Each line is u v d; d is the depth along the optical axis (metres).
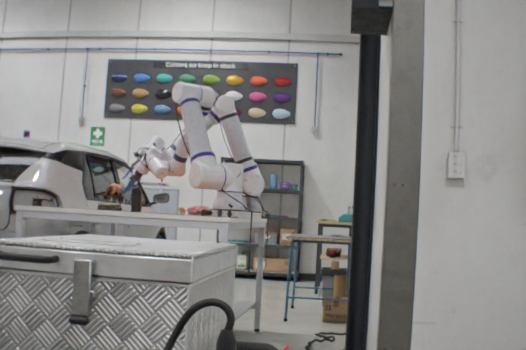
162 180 11.319
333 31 11.242
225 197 4.553
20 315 1.120
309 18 11.288
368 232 4.649
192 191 11.320
